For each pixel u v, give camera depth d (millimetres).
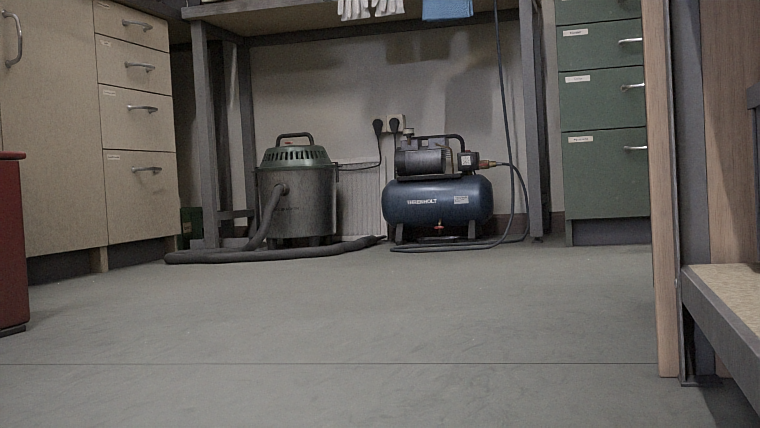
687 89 860
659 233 876
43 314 1665
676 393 819
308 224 2997
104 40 2566
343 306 1540
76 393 964
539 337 1141
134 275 2392
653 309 1315
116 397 934
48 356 1206
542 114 3092
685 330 871
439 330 1237
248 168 3391
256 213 3399
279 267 2385
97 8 2539
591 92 2455
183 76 3510
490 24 3185
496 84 3190
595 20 2443
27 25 2218
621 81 2433
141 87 2765
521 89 3168
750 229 854
